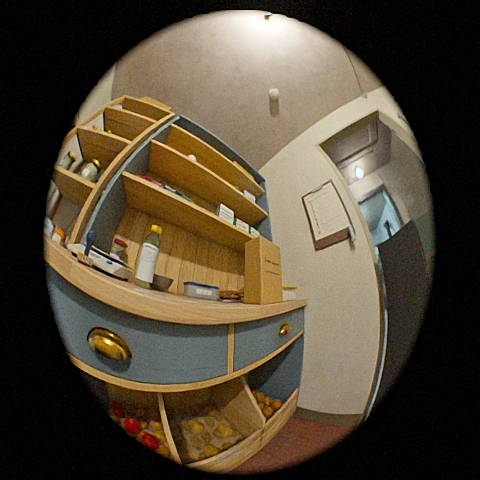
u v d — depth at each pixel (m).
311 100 0.545
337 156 0.977
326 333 0.414
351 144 0.730
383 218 1.441
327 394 0.209
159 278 0.385
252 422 0.173
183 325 0.175
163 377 0.104
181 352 0.151
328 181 0.609
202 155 0.811
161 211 0.538
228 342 0.225
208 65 0.353
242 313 0.251
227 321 0.219
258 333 0.292
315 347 0.428
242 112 0.815
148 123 0.383
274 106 0.720
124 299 0.102
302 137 0.896
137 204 0.463
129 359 0.076
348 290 0.394
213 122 0.901
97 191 0.169
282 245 0.867
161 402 0.110
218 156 0.831
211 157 0.835
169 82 0.394
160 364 0.113
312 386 0.309
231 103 0.729
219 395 0.370
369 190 0.932
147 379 0.080
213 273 0.772
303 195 0.797
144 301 0.126
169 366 0.123
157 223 0.582
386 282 0.188
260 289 0.381
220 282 0.789
